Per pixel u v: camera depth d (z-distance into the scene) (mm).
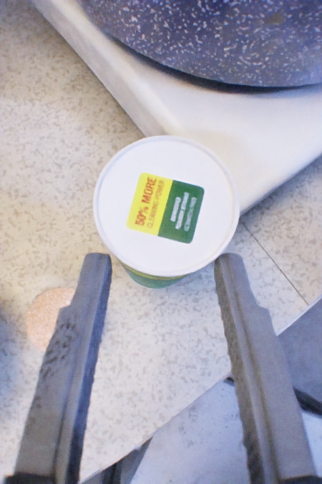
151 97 265
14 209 328
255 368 103
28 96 352
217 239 149
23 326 308
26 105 350
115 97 325
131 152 155
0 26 370
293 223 337
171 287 320
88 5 239
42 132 345
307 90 270
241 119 262
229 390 387
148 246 147
